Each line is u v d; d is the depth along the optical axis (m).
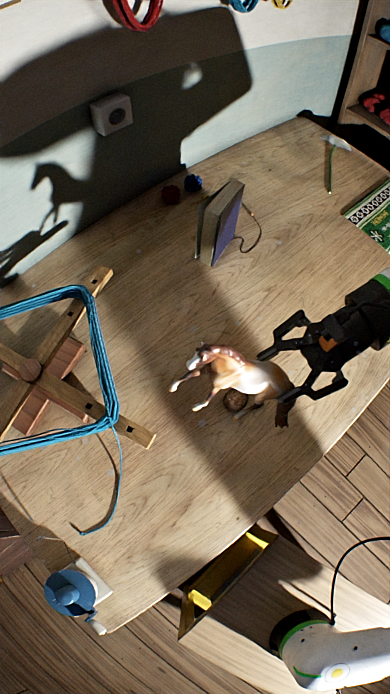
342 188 0.973
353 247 0.884
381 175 1.011
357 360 0.764
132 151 0.807
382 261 0.870
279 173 0.988
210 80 0.763
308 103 1.101
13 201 0.677
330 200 0.950
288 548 0.752
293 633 0.592
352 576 1.242
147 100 0.705
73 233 0.885
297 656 0.495
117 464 0.681
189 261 0.858
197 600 1.104
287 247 0.878
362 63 0.956
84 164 0.740
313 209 0.933
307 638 0.534
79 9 0.414
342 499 1.381
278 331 0.577
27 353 0.769
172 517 0.643
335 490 1.397
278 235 0.893
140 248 0.874
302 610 0.683
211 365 0.534
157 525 0.636
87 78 0.562
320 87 1.059
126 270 0.849
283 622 0.661
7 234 0.730
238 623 0.679
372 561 1.262
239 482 0.669
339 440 1.481
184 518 0.642
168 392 0.738
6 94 0.476
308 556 0.742
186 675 1.073
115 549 0.616
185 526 0.636
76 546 0.615
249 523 0.638
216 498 0.657
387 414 1.519
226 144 1.017
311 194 0.956
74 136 0.660
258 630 0.669
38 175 0.675
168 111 0.772
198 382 0.746
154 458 0.687
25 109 0.530
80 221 0.871
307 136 1.075
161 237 0.887
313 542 1.314
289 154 1.028
